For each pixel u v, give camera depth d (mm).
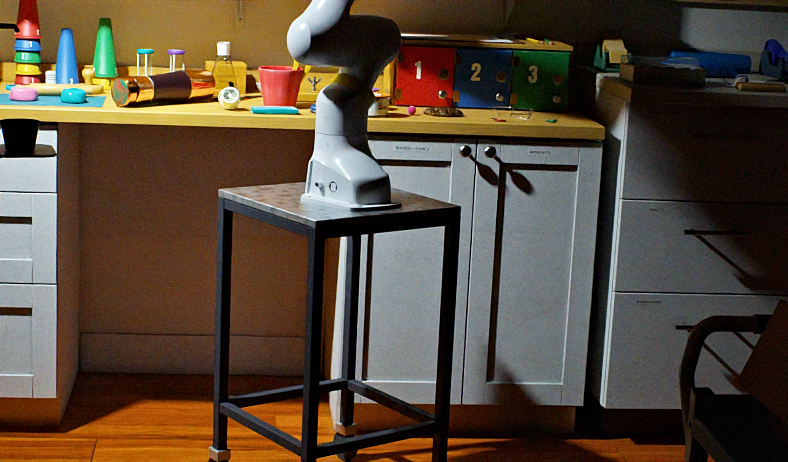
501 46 3794
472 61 3782
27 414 3666
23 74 3838
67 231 3738
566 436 3794
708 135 3546
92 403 3870
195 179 4034
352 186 3060
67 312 3784
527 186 3611
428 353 3671
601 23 4091
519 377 3708
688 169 3601
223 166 4035
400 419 3766
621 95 3609
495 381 3703
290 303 4161
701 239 3640
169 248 4095
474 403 3702
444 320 3195
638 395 3705
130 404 3878
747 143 3603
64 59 3856
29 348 3567
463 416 3782
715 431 1839
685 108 3569
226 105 3545
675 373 3703
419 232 3607
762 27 4139
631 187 3595
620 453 3687
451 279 3176
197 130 4008
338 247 3750
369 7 4018
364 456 3585
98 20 3952
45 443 3561
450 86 3789
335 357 3758
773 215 3646
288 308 4163
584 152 3602
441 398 3226
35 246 3513
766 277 3677
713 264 3656
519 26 4070
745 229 3646
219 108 3586
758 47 4149
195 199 4045
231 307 4146
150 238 4084
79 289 4080
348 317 3479
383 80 4044
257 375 4179
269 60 4020
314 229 2938
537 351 3699
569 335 3692
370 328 3643
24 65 3838
